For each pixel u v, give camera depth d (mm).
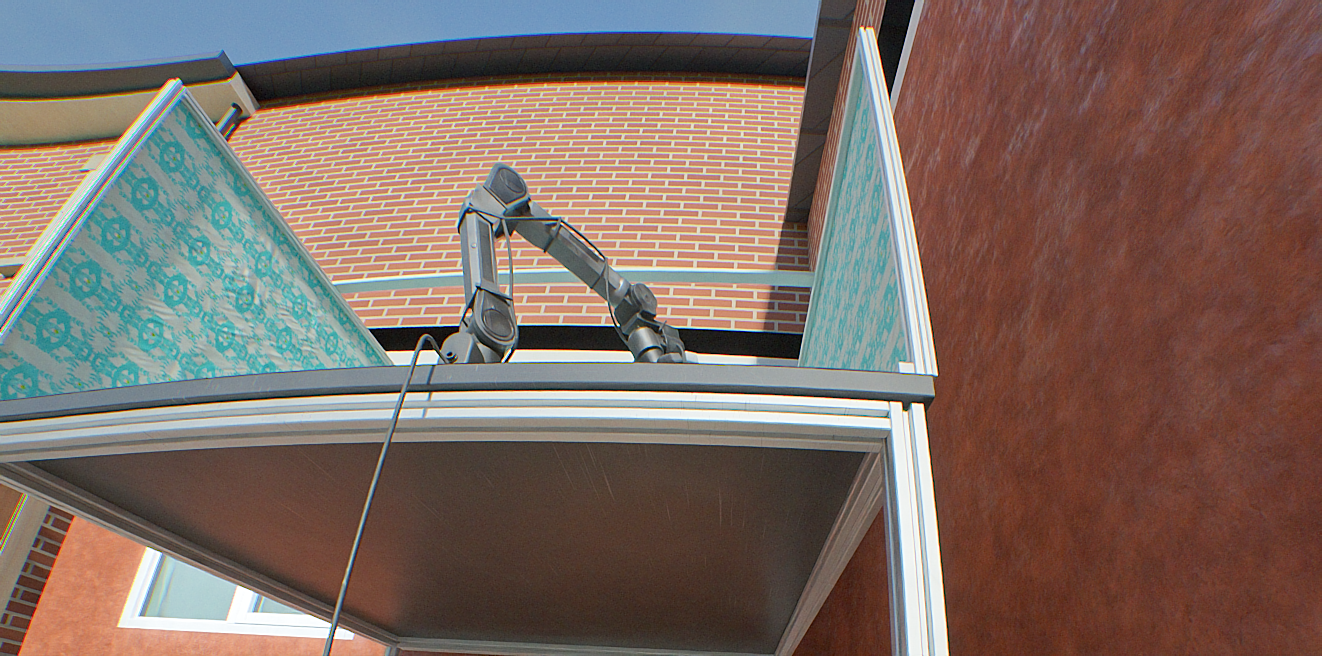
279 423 519
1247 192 336
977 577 803
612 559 949
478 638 1618
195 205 867
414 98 2881
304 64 2761
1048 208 604
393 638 1624
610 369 511
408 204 2538
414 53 2769
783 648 1382
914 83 1074
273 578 1133
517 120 2767
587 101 2823
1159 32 399
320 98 2930
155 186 784
